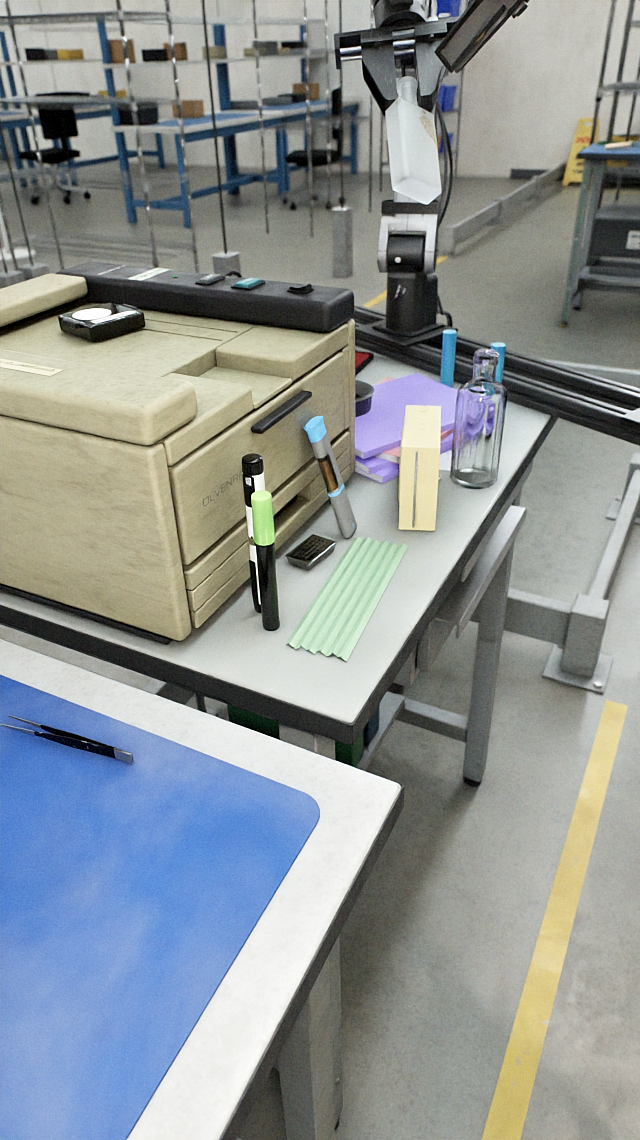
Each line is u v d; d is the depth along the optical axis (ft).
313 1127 2.612
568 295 14.124
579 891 4.875
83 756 1.959
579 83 27.097
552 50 26.979
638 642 6.853
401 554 2.695
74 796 1.855
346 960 4.548
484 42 2.664
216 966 1.504
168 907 1.609
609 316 14.816
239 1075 1.353
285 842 1.731
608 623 7.085
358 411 3.395
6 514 2.326
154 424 1.908
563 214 23.348
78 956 1.529
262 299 2.696
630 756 5.774
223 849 1.721
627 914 4.745
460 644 6.891
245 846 1.725
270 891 1.632
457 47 2.584
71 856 1.718
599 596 6.439
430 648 3.407
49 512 2.227
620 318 14.690
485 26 2.458
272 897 1.625
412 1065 4.082
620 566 7.841
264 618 2.345
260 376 2.504
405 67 3.841
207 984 1.476
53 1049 1.391
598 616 6.112
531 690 6.382
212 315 2.821
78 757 1.957
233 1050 1.386
